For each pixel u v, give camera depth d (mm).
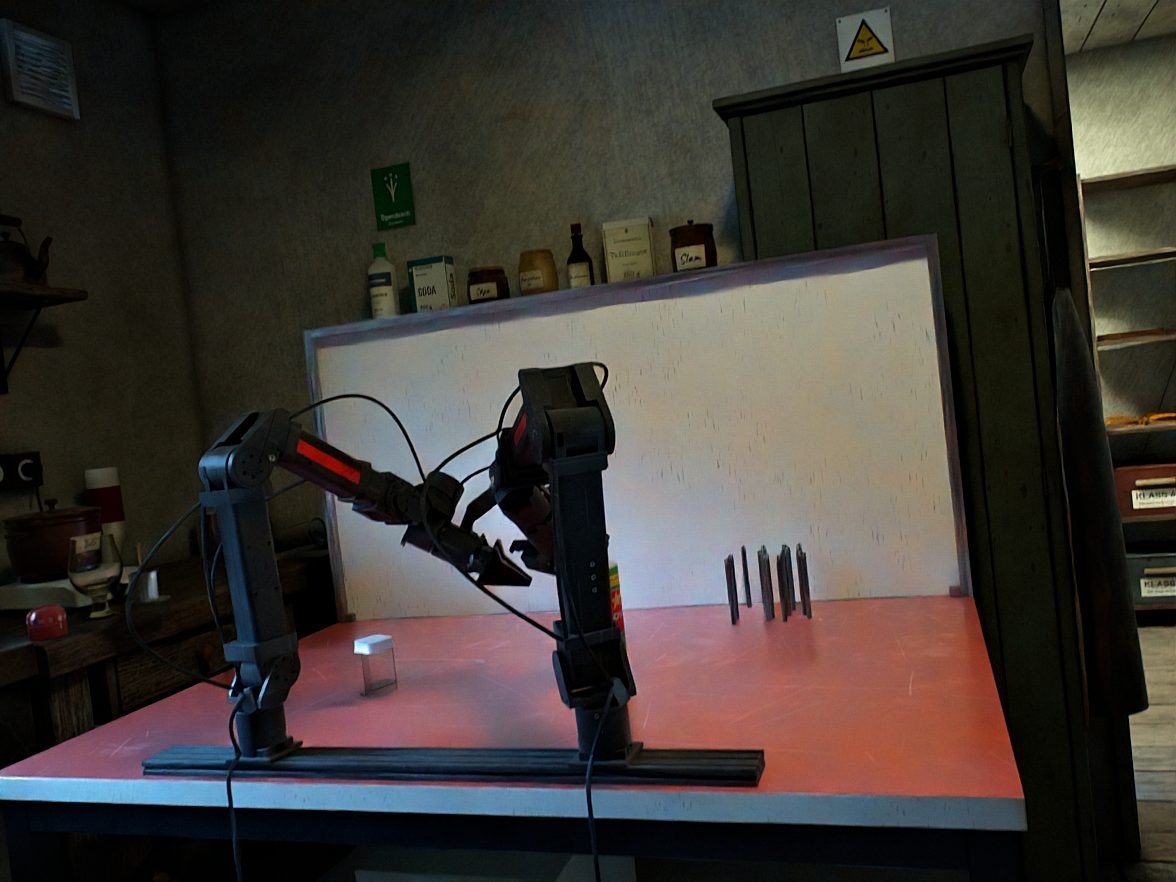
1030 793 1930
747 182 2030
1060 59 2141
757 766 1053
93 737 1515
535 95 2543
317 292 2789
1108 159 4251
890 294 1822
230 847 2296
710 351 1938
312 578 2364
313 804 1207
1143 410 4271
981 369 1909
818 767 1078
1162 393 4244
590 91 2495
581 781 1105
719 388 1937
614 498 2016
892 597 1990
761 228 2025
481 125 2596
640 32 2444
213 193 2879
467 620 2086
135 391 2708
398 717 1441
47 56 2577
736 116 2028
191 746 1344
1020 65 1856
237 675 1286
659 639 1733
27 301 2259
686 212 2437
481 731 1334
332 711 1511
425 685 1602
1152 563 3967
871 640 1570
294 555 2565
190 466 2883
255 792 1234
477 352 2096
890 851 1000
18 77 2406
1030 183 1860
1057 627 1896
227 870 2289
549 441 1069
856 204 1962
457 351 2108
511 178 2579
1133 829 2194
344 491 1375
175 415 2845
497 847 1142
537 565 1445
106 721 1827
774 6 2337
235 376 2896
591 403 1146
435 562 2159
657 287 1964
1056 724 1907
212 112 2862
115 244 2691
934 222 1919
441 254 2657
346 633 2092
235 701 1275
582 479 1088
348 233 2744
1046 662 1905
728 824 1052
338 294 2767
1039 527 1894
